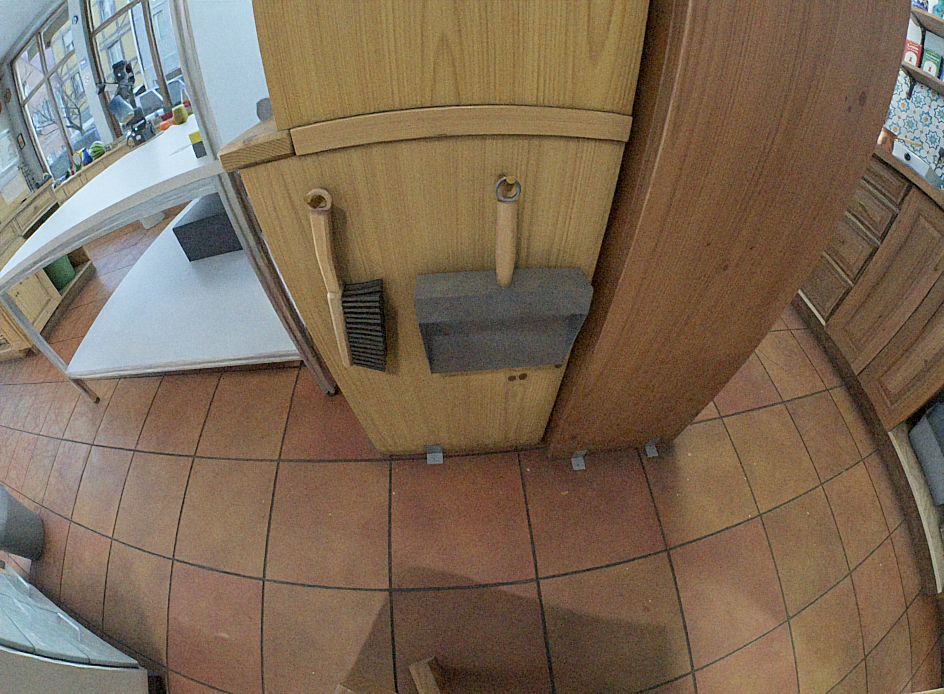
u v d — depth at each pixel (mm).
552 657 549
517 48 240
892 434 687
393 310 479
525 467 849
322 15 191
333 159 304
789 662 419
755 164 278
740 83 211
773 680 400
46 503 549
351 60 231
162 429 857
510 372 625
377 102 267
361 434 901
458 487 814
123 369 756
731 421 914
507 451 881
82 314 1264
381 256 407
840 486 717
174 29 223
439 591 650
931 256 476
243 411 928
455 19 215
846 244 878
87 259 1497
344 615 597
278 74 224
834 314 987
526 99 280
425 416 720
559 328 503
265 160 286
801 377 1015
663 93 243
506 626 600
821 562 579
